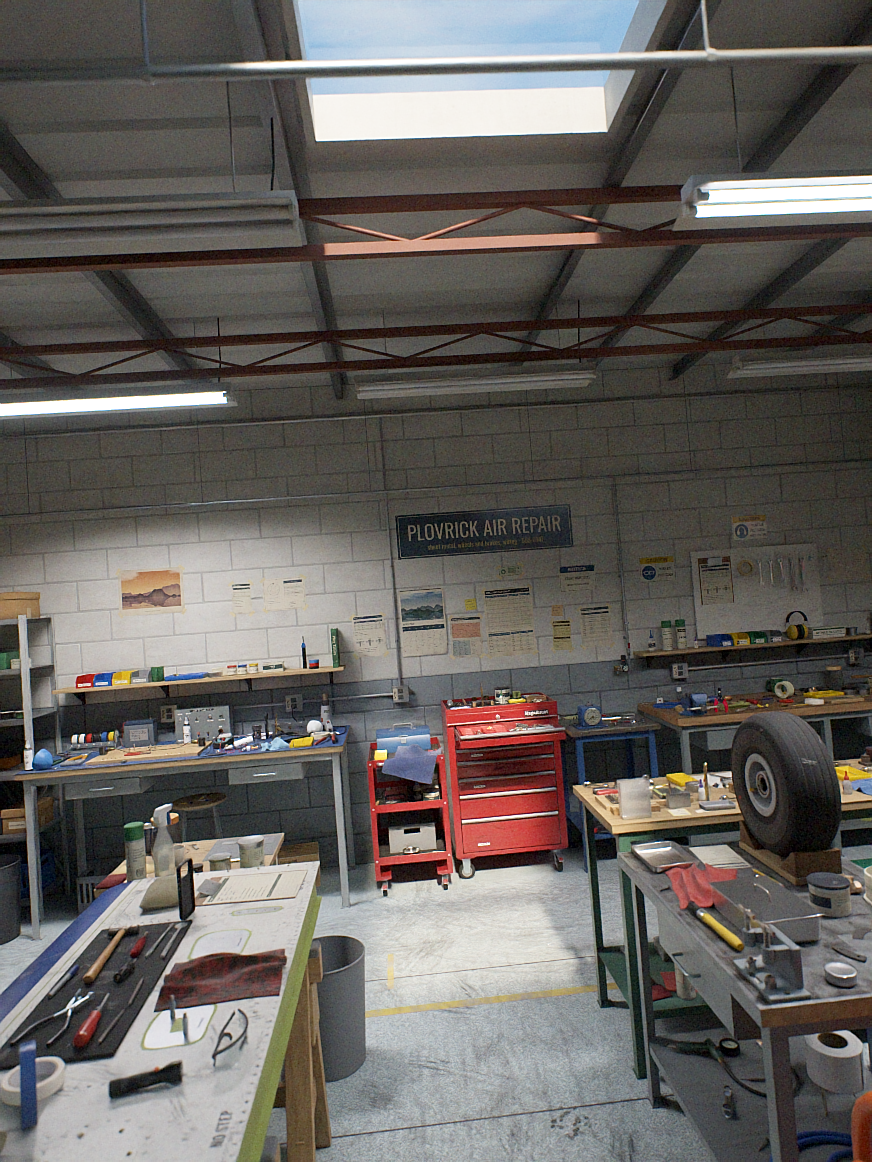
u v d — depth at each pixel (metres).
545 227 3.062
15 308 3.411
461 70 1.035
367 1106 2.480
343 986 2.632
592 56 1.041
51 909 4.446
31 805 4.044
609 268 3.452
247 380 4.713
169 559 4.808
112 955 1.873
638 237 2.568
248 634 4.824
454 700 4.850
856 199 2.218
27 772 4.043
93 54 1.954
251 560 4.841
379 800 4.485
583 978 3.193
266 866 2.478
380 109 2.338
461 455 4.958
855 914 1.895
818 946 1.747
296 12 1.868
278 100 2.136
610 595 4.991
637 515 5.024
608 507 5.012
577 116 2.380
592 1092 2.465
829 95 2.163
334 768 4.159
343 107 2.330
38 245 2.096
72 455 4.788
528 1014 2.951
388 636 4.885
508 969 3.318
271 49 1.950
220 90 2.093
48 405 3.556
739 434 5.090
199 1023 1.545
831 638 4.874
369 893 4.319
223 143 2.328
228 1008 1.595
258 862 2.553
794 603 5.043
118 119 2.212
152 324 3.632
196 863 2.575
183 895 2.101
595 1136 2.265
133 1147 1.192
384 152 2.437
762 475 5.093
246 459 4.862
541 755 4.419
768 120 2.422
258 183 2.558
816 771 2.074
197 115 2.221
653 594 5.011
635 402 5.049
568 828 4.874
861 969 1.633
